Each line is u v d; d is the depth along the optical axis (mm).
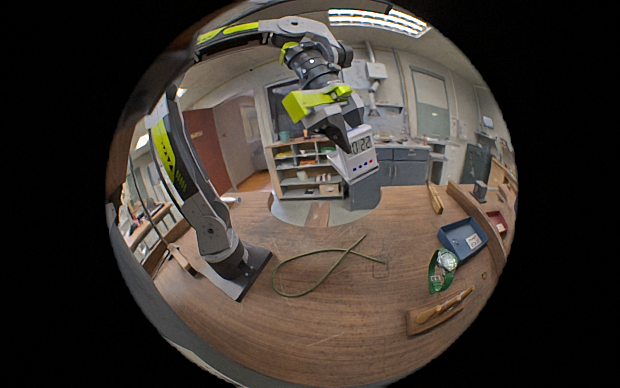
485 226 155
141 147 1956
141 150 2171
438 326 73
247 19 79
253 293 215
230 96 1889
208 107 2019
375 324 137
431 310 86
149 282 117
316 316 171
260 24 85
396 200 419
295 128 2142
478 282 78
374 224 345
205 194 186
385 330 121
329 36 128
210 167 2213
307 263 275
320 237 338
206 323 130
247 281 225
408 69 1205
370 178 1656
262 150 3948
